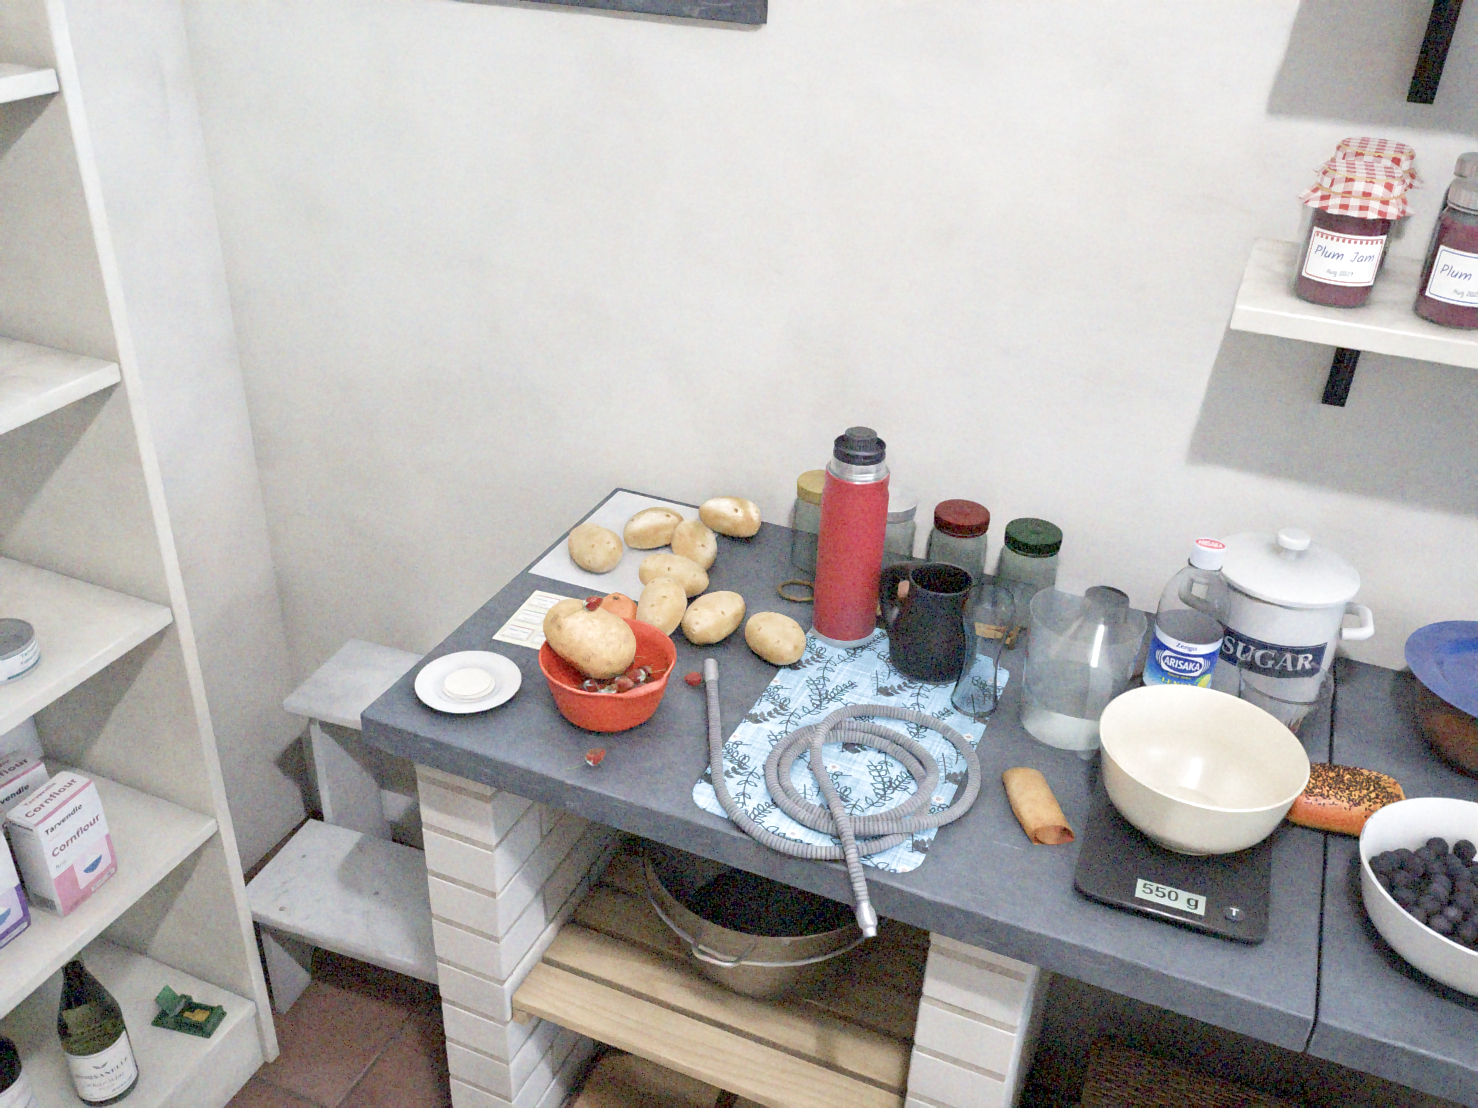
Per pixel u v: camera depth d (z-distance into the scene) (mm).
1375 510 1484
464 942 1617
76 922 1617
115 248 1806
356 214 1859
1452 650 1415
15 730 1835
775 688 1475
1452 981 1088
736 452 1788
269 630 2298
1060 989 1995
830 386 1686
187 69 1851
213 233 1966
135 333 1872
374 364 1972
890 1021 1629
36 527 1652
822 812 1279
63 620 1582
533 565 1692
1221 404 1499
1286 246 1370
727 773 1345
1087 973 1174
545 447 1914
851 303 1622
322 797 2125
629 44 1584
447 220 1803
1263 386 1471
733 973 1615
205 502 2080
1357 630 1389
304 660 2351
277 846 2452
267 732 2358
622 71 1603
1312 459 1486
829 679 1494
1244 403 1488
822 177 1564
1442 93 1278
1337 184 1159
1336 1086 1872
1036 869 1242
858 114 1513
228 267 1999
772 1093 1533
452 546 2079
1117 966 1157
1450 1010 1113
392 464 2050
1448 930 1123
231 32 1803
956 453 1658
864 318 1624
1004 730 1426
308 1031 2094
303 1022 2109
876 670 1512
